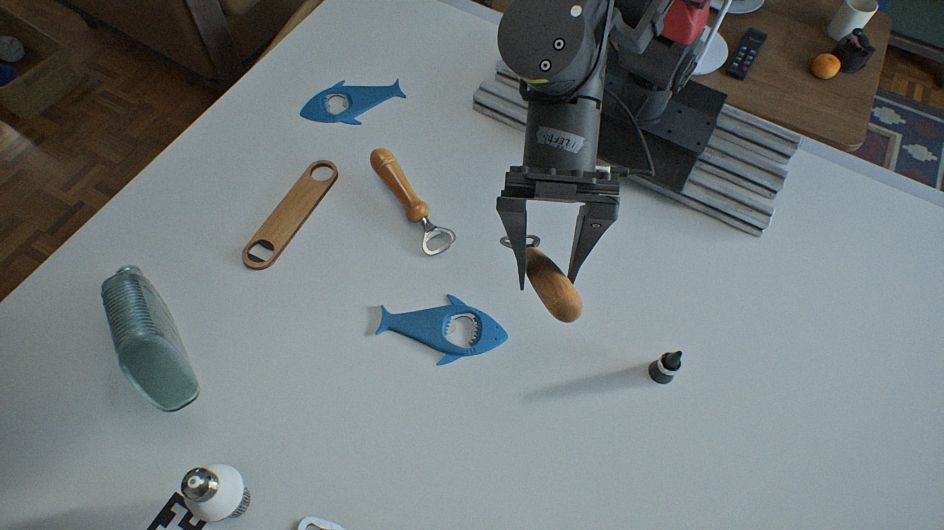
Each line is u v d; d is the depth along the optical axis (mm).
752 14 1641
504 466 614
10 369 644
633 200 784
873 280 738
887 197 802
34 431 613
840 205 792
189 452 609
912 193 811
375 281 712
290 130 820
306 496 593
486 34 928
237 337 671
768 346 690
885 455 634
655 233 760
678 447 630
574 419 640
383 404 640
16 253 1677
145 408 629
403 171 793
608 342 685
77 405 628
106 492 588
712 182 765
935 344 699
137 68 2038
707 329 697
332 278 712
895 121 2041
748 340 693
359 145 812
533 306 704
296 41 905
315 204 755
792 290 727
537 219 764
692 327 698
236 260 719
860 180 814
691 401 655
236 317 683
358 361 663
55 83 1981
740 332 697
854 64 1519
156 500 586
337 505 590
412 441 623
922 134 2016
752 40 1560
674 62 666
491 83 877
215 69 1738
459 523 586
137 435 615
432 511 590
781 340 694
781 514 601
